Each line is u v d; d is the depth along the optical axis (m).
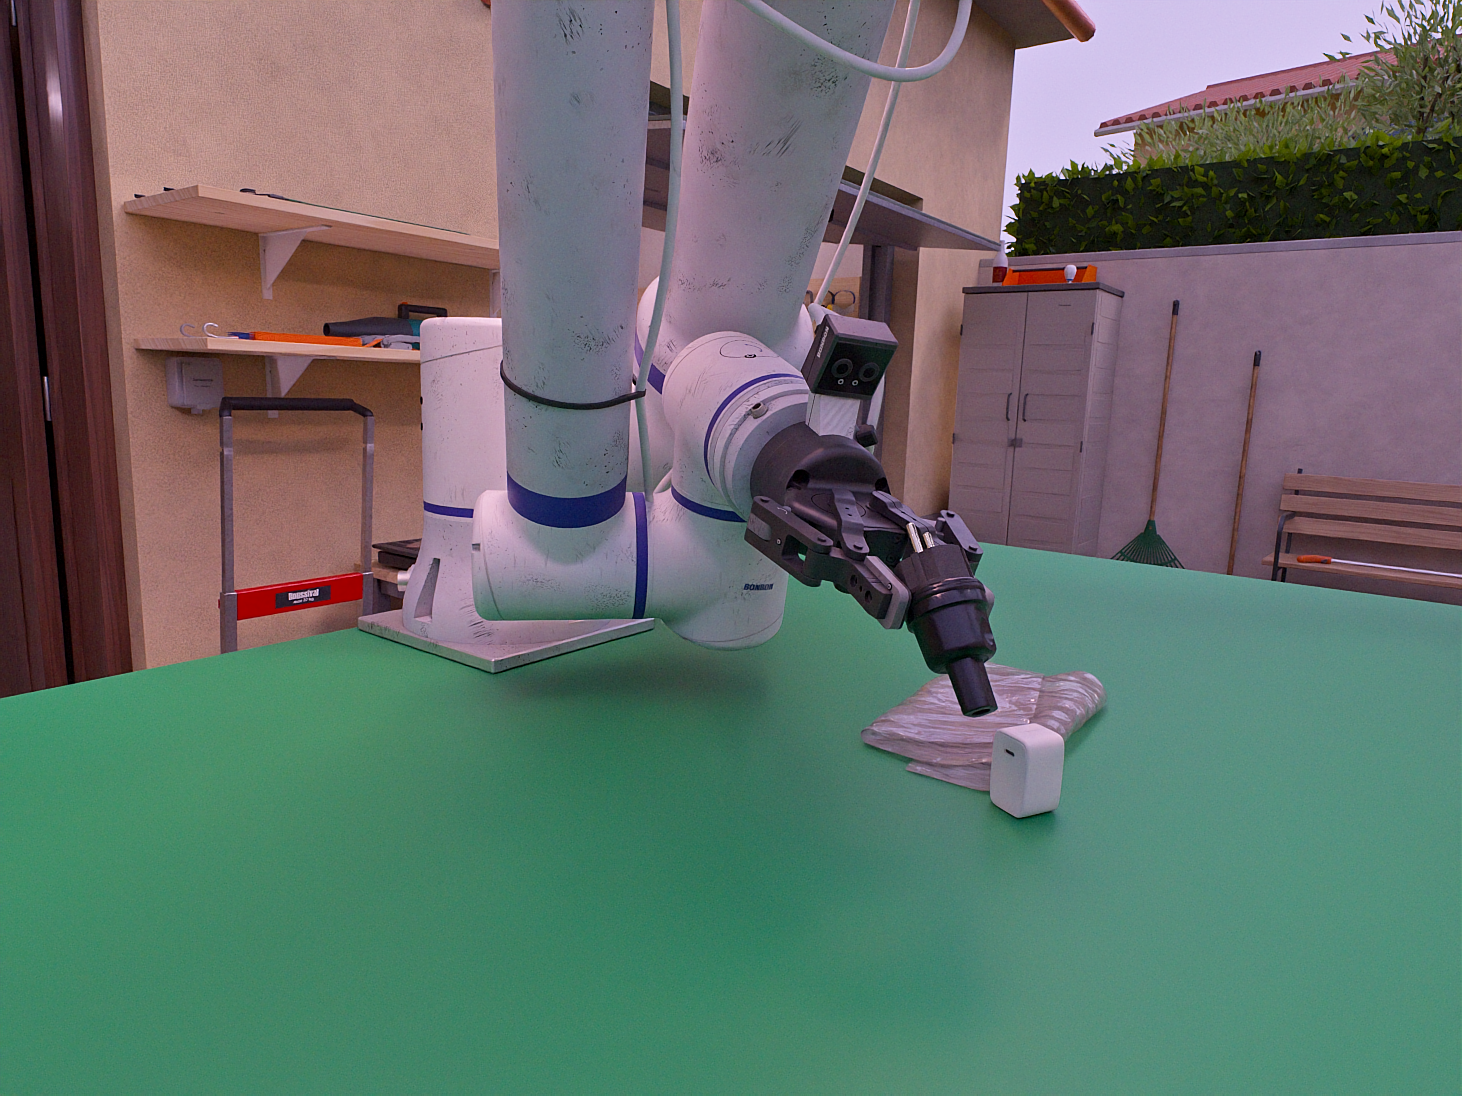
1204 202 5.091
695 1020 0.354
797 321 0.775
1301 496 4.466
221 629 1.961
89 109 1.899
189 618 2.108
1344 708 0.754
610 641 0.873
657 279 0.796
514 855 0.472
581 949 0.396
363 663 0.779
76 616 2.118
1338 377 4.411
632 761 0.596
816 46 0.481
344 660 0.786
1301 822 0.543
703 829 0.507
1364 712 0.746
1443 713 0.751
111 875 0.440
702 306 0.712
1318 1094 0.327
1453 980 0.396
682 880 0.454
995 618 1.021
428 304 2.502
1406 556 4.328
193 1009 0.350
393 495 2.491
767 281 0.683
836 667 0.817
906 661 0.843
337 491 2.359
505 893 0.437
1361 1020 0.368
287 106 2.138
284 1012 0.350
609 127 0.489
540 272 0.530
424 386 0.818
